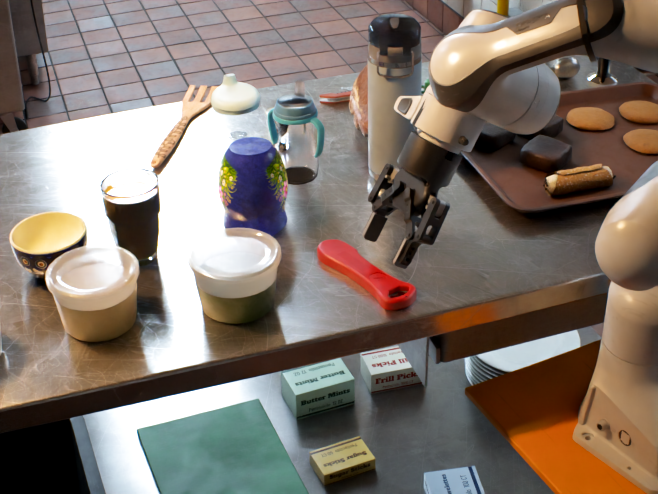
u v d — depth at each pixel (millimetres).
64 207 1674
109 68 4367
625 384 1424
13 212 1665
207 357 1361
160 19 4813
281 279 1500
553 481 1429
